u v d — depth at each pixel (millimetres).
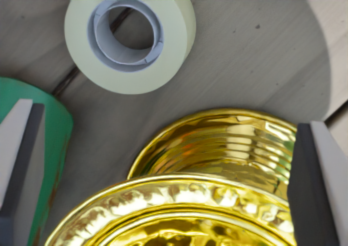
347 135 423
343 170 132
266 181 408
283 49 414
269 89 423
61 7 430
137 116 443
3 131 135
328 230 121
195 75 428
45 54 441
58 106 438
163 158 435
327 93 417
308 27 408
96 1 404
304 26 408
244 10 411
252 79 423
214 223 346
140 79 414
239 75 423
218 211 347
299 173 142
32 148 134
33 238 462
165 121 441
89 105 446
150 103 439
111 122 447
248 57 419
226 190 339
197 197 343
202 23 418
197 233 343
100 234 360
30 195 135
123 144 450
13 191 123
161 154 438
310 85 418
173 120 439
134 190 347
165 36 403
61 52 439
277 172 413
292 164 149
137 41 428
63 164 435
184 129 433
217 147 421
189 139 431
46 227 479
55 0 429
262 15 410
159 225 350
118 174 457
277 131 423
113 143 451
